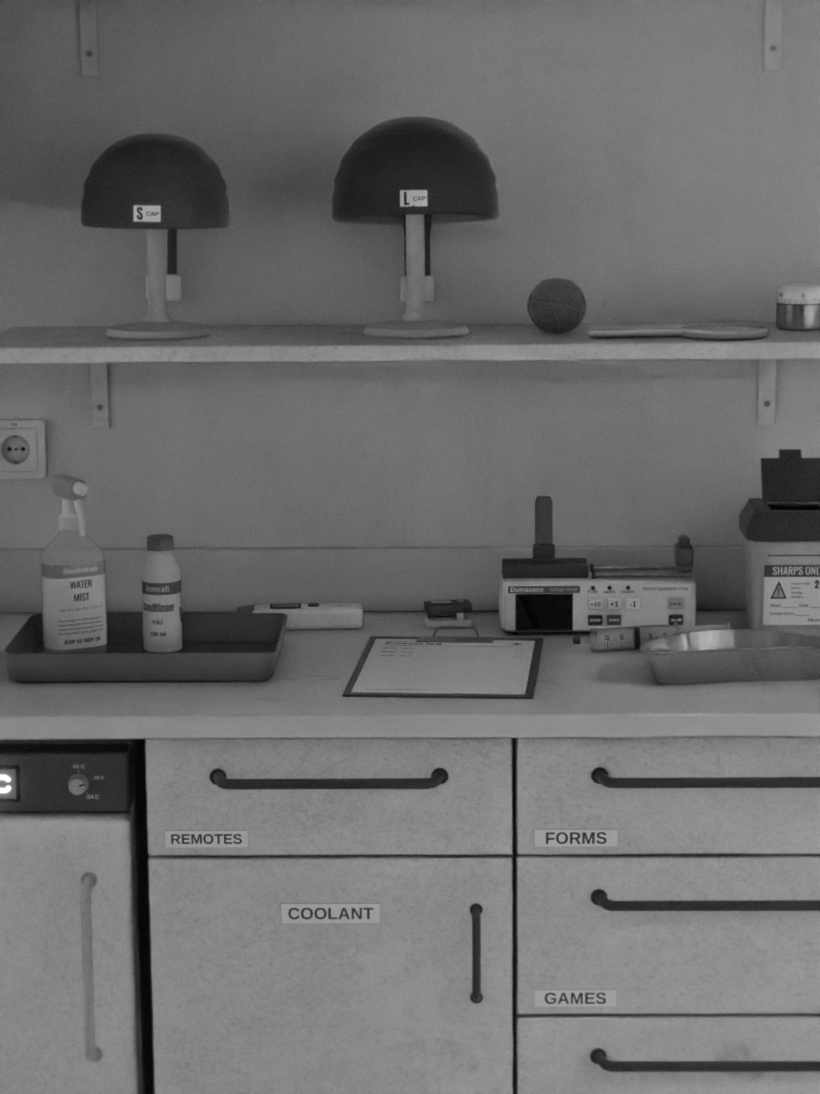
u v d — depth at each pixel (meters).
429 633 3.461
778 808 3.059
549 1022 3.111
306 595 3.597
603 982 3.101
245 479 3.589
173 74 3.490
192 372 3.563
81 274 3.541
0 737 3.037
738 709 3.036
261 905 3.090
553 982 3.102
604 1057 3.096
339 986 3.107
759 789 3.055
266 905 3.090
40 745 3.112
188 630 3.407
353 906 3.088
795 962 3.093
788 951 3.090
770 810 3.059
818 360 3.547
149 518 3.601
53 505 3.600
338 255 3.531
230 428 3.576
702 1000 3.103
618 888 3.079
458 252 3.527
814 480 3.450
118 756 3.077
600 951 3.094
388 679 3.181
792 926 3.085
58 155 3.512
